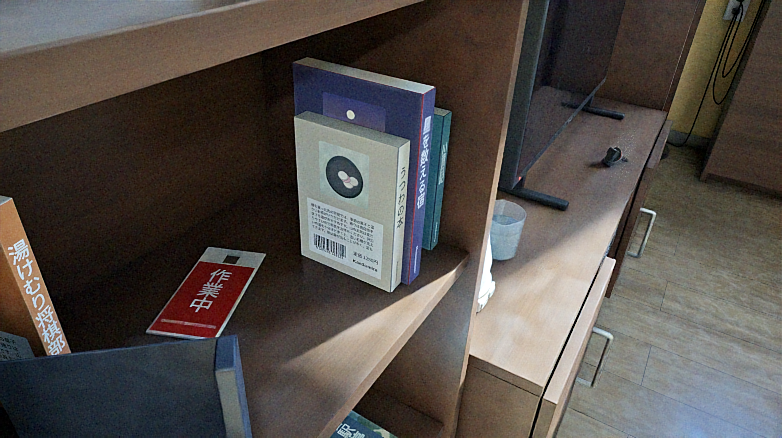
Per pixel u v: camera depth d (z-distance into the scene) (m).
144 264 0.520
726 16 2.092
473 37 0.457
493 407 0.702
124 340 0.437
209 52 0.174
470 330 0.620
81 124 0.438
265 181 0.663
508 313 0.749
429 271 0.530
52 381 0.299
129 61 0.151
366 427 0.679
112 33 0.144
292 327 0.457
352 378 0.414
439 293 0.512
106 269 0.502
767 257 1.681
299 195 0.506
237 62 0.563
